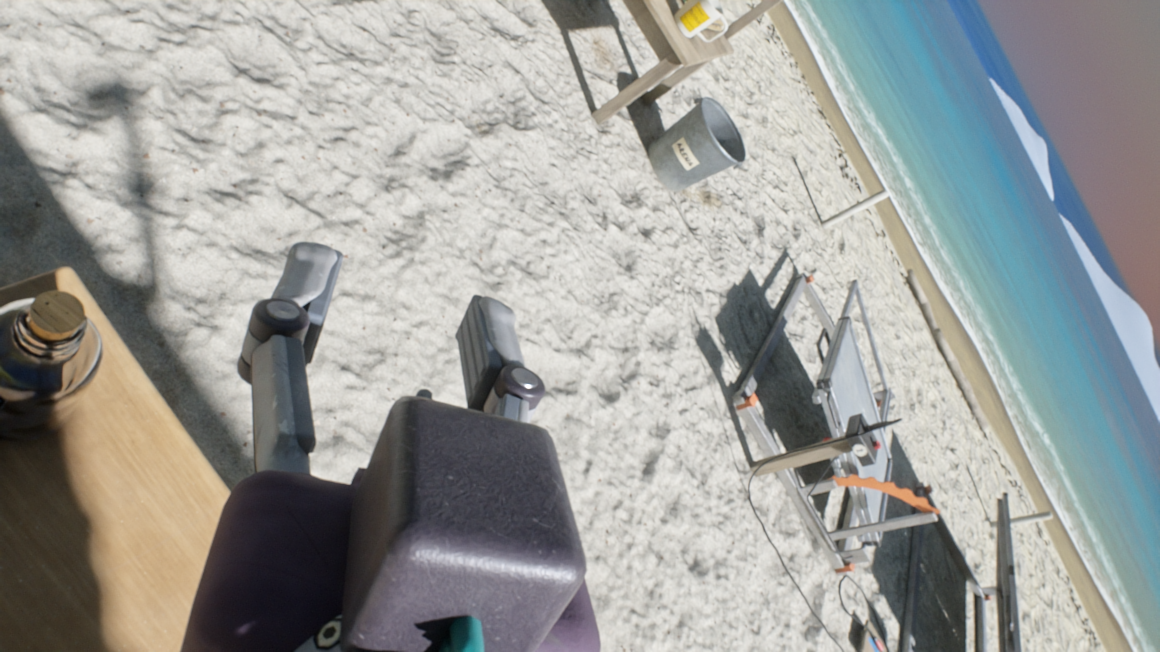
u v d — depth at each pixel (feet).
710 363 7.203
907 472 10.631
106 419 0.926
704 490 6.209
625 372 6.012
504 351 0.536
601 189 6.936
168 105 3.747
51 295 0.655
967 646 9.763
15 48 3.230
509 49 6.692
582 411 5.385
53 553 0.823
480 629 0.222
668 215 7.821
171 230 3.495
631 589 5.005
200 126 3.851
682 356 6.834
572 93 7.284
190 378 3.287
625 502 5.339
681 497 5.908
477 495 0.232
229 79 4.121
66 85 3.355
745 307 8.405
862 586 7.882
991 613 11.217
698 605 5.505
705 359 7.156
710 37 7.438
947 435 13.333
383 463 0.242
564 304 5.747
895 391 11.781
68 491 0.860
